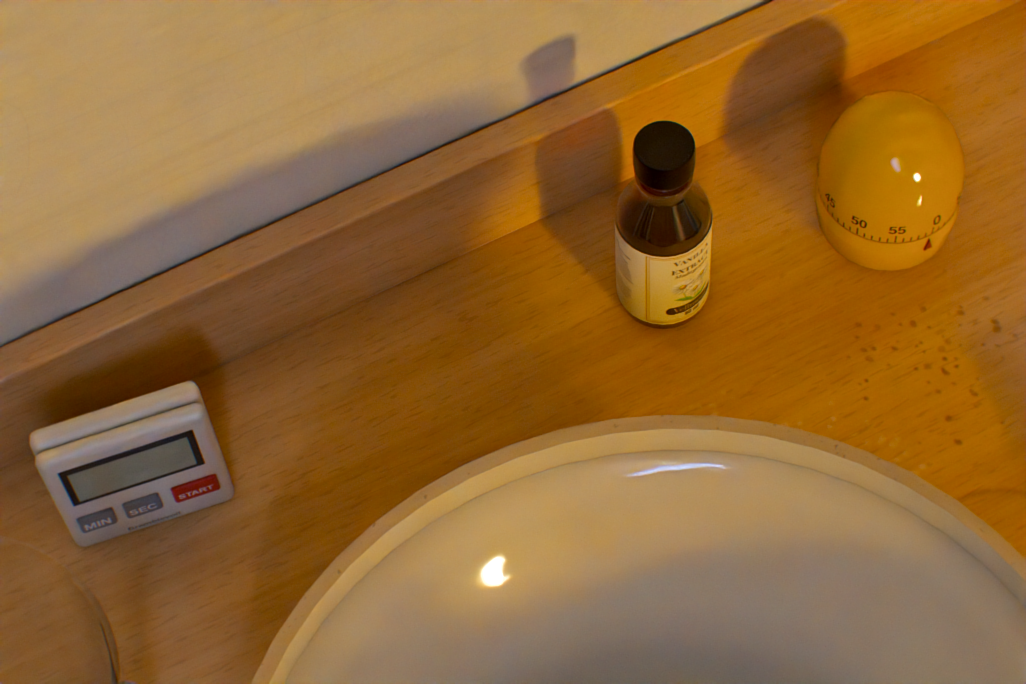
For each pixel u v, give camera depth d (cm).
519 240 95.5
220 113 82.8
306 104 84.9
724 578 79.1
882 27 96.7
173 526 89.4
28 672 86.4
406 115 88.5
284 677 72.7
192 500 88.6
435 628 77.1
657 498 77.2
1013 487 88.2
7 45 74.4
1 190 80.2
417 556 75.5
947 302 92.8
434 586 76.3
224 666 86.1
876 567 76.2
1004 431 89.5
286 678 72.9
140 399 84.0
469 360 92.6
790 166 96.7
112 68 77.9
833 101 98.4
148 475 85.7
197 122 82.6
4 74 75.4
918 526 74.8
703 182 96.5
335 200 89.8
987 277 93.3
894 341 92.0
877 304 92.9
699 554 78.6
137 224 85.7
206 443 85.3
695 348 92.3
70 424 83.5
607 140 93.5
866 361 91.6
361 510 89.3
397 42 84.5
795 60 95.5
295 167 87.7
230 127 83.8
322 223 89.3
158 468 85.5
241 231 89.4
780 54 94.6
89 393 89.9
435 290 94.4
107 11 75.5
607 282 94.2
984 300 92.7
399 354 92.9
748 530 77.6
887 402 90.5
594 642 80.9
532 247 95.3
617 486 76.8
